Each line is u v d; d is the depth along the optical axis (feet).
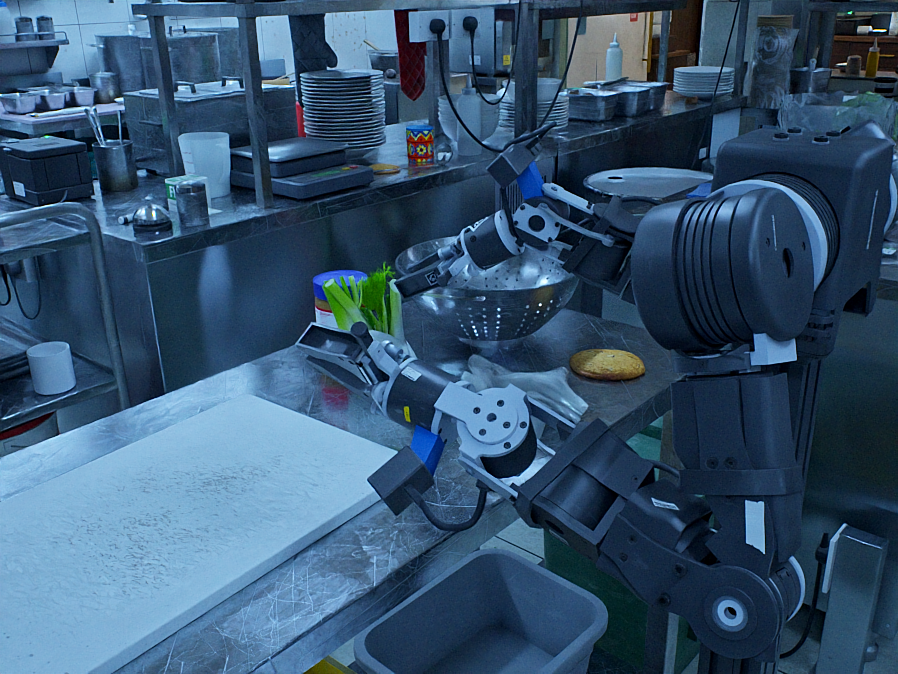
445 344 4.374
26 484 3.217
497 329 4.097
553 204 3.269
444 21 7.865
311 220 7.267
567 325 4.582
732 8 13.822
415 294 3.530
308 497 3.011
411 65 10.044
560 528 2.116
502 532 7.698
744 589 1.838
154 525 2.870
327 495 3.020
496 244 3.374
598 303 9.548
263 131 6.859
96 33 13.196
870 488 5.663
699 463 1.911
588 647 4.697
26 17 12.034
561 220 3.182
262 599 2.594
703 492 1.896
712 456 1.895
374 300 3.747
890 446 5.498
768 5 13.694
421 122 11.156
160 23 7.319
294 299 7.342
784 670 6.116
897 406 5.397
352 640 6.474
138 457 3.287
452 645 5.301
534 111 9.404
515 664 5.192
